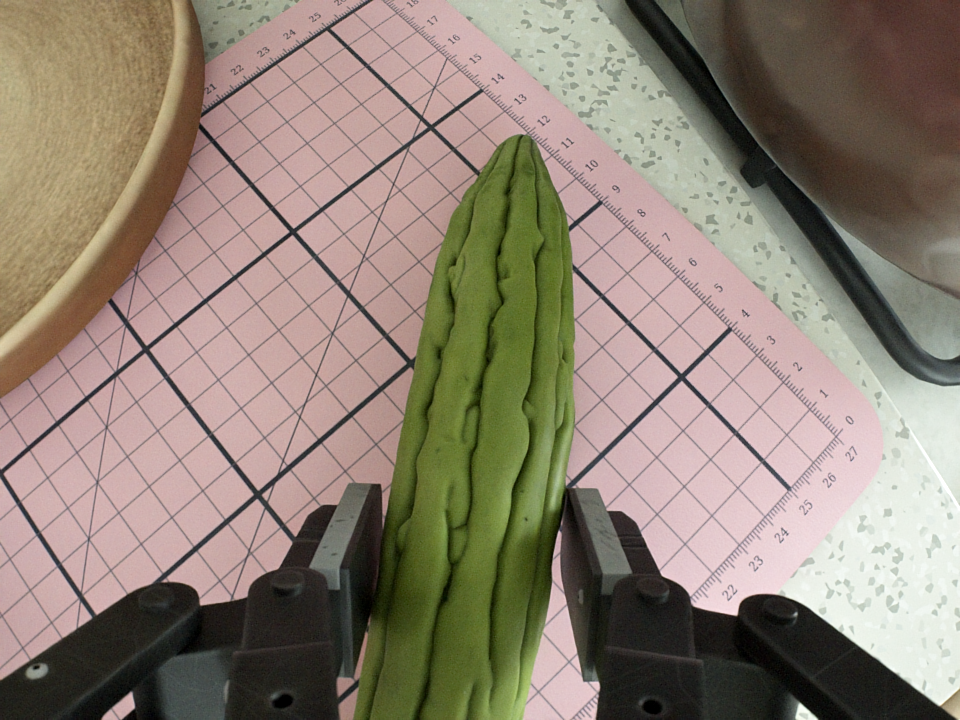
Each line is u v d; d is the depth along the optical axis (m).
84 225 0.164
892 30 0.115
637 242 0.176
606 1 0.264
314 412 0.161
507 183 0.152
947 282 0.172
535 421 0.127
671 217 0.179
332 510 0.131
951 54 0.107
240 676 0.069
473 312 0.131
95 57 0.180
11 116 0.174
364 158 0.180
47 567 0.148
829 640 0.085
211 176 0.177
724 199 0.184
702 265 0.175
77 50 0.180
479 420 0.125
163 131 0.155
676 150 0.188
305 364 0.164
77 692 0.070
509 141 0.166
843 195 0.171
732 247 0.180
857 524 0.161
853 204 0.171
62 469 0.154
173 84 0.159
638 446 0.161
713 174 0.186
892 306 0.232
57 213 0.165
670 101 0.193
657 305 0.171
